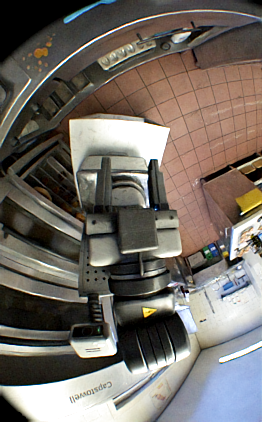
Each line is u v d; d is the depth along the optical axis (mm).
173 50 361
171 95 769
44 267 341
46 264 338
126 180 375
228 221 1242
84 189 345
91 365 309
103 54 139
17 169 284
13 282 184
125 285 97
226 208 1265
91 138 394
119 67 391
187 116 966
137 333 100
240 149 1418
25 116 145
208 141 1242
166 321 114
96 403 105
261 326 2347
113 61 326
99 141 419
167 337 99
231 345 2190
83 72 301
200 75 643
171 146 1186
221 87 753
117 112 762
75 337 141
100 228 106
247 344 1848
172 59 492
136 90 661
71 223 588
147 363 81
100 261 100
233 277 3385
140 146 507
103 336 165
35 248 314
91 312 235
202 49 348
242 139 1298
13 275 193
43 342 154
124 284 98
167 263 2107
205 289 3541
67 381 106
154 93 722
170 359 89
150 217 103
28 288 228
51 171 628
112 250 105
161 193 147
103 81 435
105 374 203
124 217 95
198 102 865
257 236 1483
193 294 3601
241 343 2041
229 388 795
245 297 2977
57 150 610
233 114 1012
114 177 359
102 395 138
